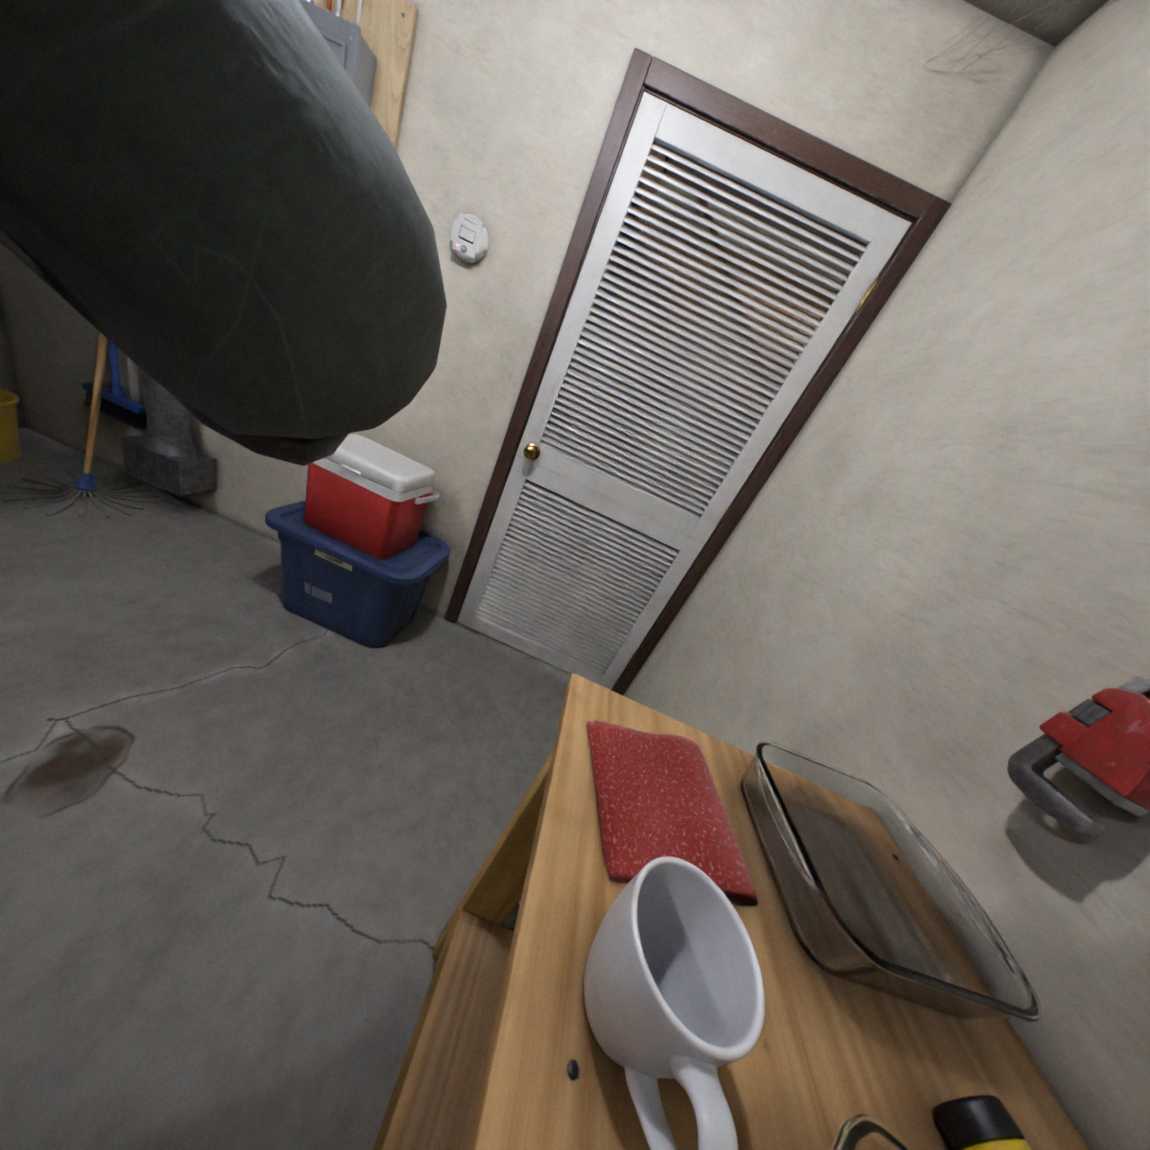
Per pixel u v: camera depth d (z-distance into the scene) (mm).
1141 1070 286
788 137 1027
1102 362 518
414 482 1313
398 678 1446
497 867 660
